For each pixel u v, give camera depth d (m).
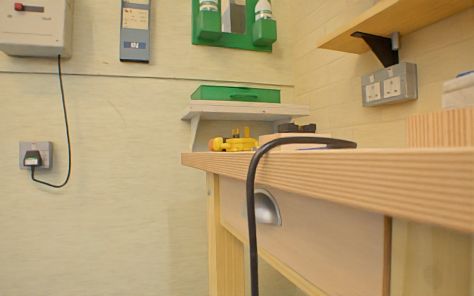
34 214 0.852
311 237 0.276
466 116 0.152
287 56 1.170
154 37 0.990
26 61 0.843
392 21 0.584
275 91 0.933
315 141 0.250
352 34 0.654
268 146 0.232
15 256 0.829
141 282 0.958
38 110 0.862
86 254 0.901
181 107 1.020
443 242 0.153
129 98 0.960
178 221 1.008
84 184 0.906
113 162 0.939
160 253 0.984
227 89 0.878
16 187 0.836
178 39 1.019
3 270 0.816
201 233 1.035
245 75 1.094
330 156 0.158
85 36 0.912
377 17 0.568
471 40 0.517
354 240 0.219
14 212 0.832
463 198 0.089
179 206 1.010
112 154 0.938
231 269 0.613
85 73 0.903
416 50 0.635
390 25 0.604
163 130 0.997
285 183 0.208
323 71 0.985
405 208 0.111
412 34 0.643
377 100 0.705
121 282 0.936
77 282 0.889
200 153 0.483
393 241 0.187
